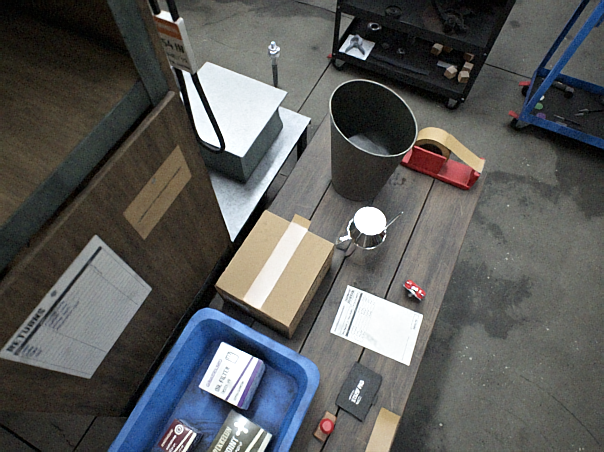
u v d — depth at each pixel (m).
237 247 1.252
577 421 1.756
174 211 0.778
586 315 1.968
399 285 1.147
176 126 0.668
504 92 2.638
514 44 2.847
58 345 0.621
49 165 0.505
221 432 0.929
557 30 2.915
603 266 2.084
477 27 2.248
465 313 1.972
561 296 2.011
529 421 1.756
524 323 1.950
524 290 2.026
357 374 1.025
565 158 2.397
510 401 1.792
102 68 0.582
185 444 0.897
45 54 0.596
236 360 0.931
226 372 0.919
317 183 1.304
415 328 1.091
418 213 1.254
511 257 2.107
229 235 1.144
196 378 1.029
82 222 0.558
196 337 0.973
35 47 0.602
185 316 1.100
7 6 0.645
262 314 0.982
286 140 1.334
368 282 1.151
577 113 2.386
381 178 1.121
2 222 0.468
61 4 0.582
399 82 2.679
